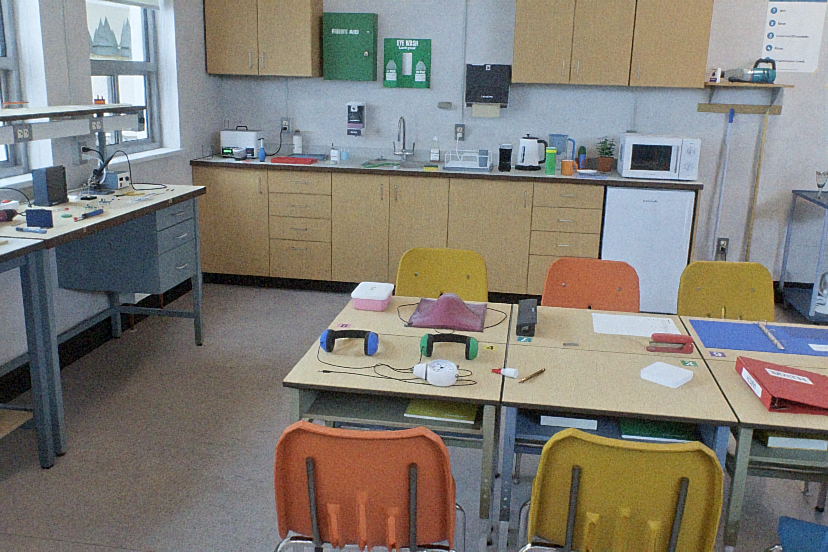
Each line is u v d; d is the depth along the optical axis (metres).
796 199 5.344
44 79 3.706
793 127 5.236
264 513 2.734
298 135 5.687
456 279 3.311
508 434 2.075
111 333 4.422
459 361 2.295
